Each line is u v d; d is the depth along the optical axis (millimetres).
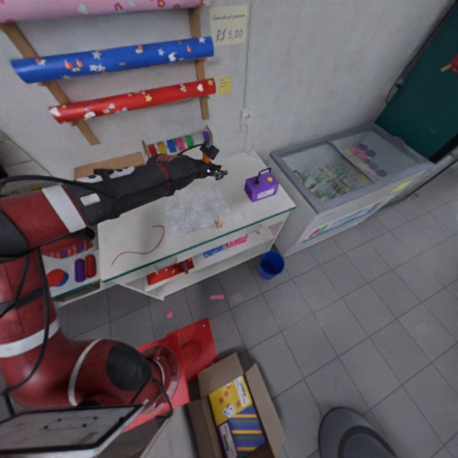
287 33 850
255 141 1307
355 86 1278
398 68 1308
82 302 1608
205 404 1172
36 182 903
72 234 1033
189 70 809
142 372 470
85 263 1430
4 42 560
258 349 1445
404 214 2145
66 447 243
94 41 631
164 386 638
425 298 1659
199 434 1087
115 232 970
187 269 1351
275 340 1477
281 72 985
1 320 372
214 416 1200
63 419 323
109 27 620
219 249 1387
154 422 969
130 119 869
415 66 1280
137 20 633
